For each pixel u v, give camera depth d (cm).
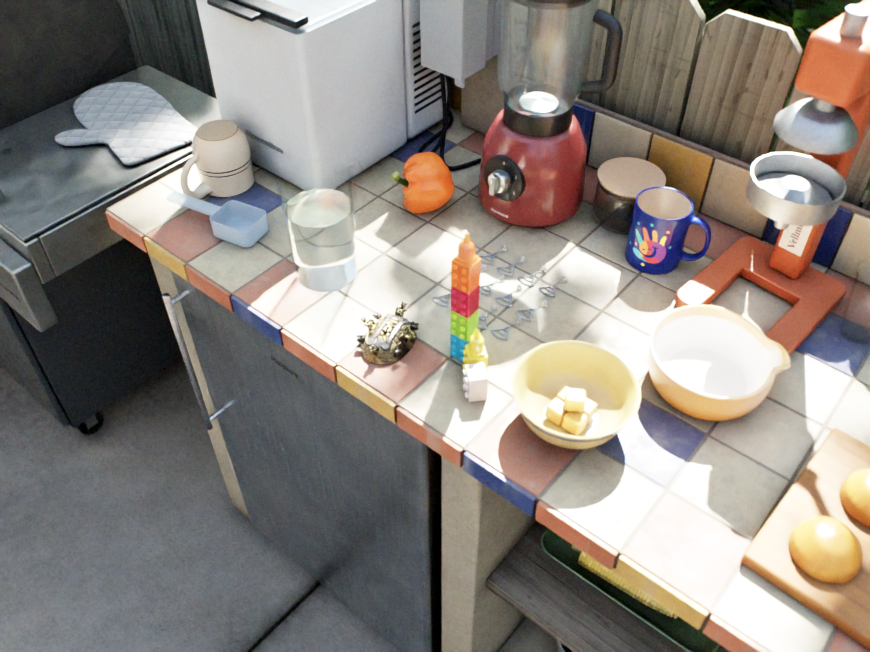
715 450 93.6
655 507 88.3
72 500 193.3
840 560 78.4
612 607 123.1
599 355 97.2
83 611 173.0
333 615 172.6
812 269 113.5
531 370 97.2
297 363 116.1
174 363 225.9
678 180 125.8
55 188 133.4
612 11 121.3
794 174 100.4
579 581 126.3
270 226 124.4
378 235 122.8
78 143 141.8
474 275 94.0
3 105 145.9
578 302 111.9
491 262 118.1
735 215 122.5
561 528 88.4
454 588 129.2
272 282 115.1
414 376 102.1
